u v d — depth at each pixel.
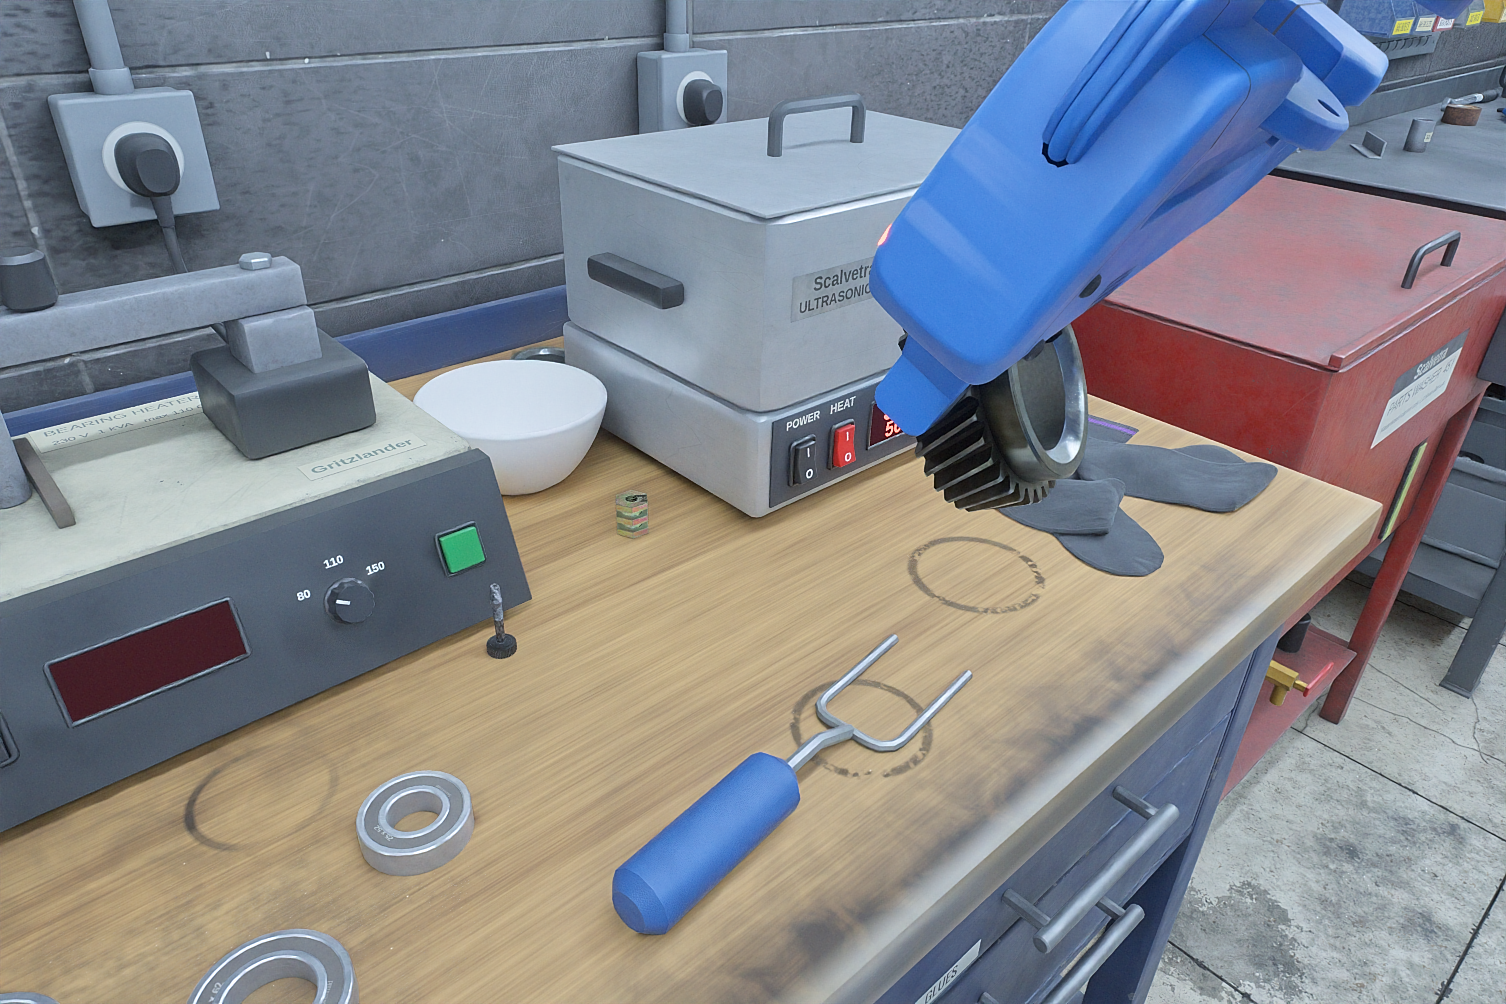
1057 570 0.694
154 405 0.643
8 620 0.461
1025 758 0.538
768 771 0.479
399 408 0.651
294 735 0.535
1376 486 1.419
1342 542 0.742
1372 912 1.533
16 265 0.493
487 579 0.610
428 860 0.459
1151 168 0.174
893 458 0.828
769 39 1.095
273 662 0.534
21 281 0.497
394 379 0.925
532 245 0.996
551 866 0.468
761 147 0.772
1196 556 0.715
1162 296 1.133
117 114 0.686
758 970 0.426
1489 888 1.579
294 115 0.803
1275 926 1.506
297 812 0.491
